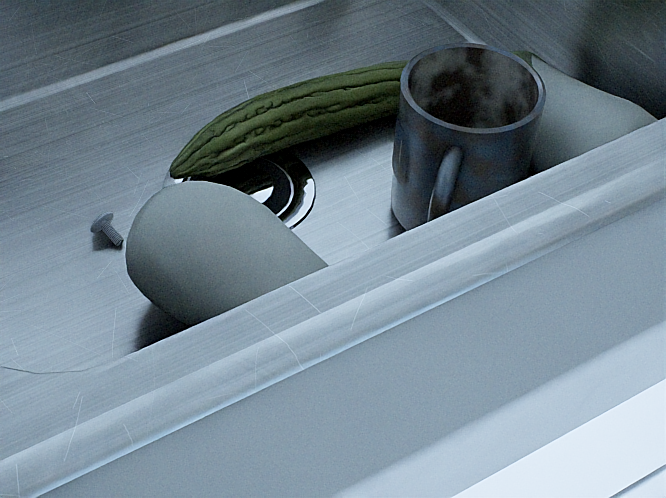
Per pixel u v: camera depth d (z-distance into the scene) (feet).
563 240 1.822
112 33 2.899
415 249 1.792
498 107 2.625
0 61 2.779
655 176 1.912
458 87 2.621
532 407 1.647
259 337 1.669
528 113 2.547
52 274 2.506
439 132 2.403
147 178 2.704
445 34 3.096
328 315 1.698
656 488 2.364
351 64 2.999
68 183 2.681
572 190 1.890
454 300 1.742
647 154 1.953
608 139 2.480
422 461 1.572
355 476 1.541
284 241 2.295
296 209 2.656
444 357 1.673
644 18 2.638
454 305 1.735
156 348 1.648
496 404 1.625
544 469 2.036
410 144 2.479
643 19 2.641
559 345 1.697
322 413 1.602
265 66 2.978
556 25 2.854
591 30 2.771
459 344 1.689
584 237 1.836
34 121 2.808
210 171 2.639
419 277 1.750
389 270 1.762
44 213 2.618
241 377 1.617
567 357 1.683
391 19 3.127
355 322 1.688
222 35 3.049
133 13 2.901
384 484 1.550
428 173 2.481
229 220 2.279
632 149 1.959
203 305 2.278
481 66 2.584
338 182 2.724
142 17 2.920
